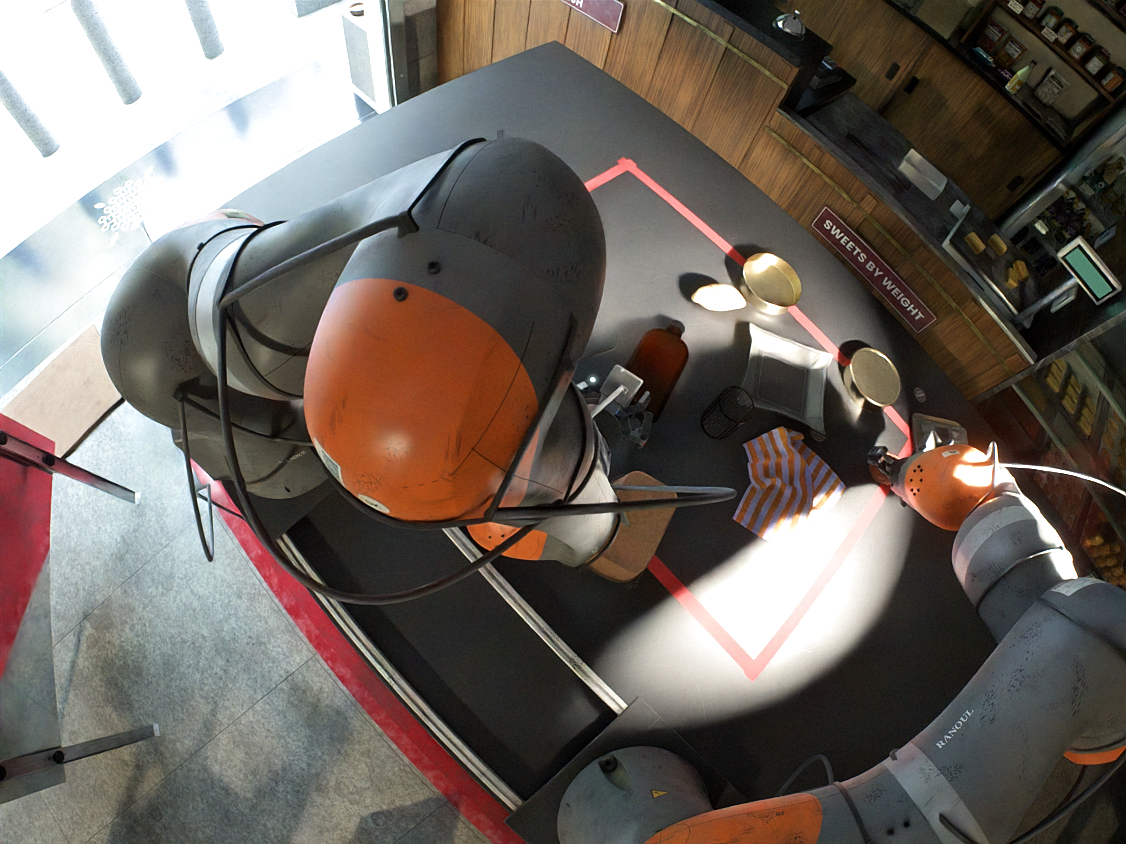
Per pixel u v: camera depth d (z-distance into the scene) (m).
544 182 0.255
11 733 0.779
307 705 1.436
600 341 1.011
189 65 2.326
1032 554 0.453
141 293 0.427
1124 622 0.290
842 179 1.183
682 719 0.797
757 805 0.410
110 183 1.978
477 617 0.816
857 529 0.951
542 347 0.247
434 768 1.424
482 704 0.770
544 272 0.245
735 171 1.238
